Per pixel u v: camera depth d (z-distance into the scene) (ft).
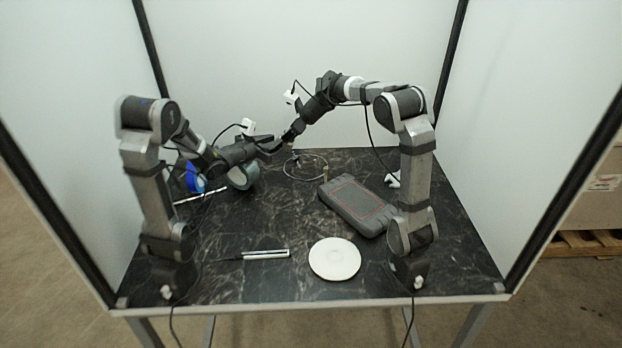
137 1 2.914
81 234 2.162
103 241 2.397
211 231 3.008
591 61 1.777
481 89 2.846
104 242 2.409
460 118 3.230
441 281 2.596
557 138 2.025
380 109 2.082
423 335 5.256
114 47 2.619
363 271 2.671
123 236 2.665
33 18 1.825
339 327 5.363
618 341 5.171
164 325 5.412
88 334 5.311
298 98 3.027
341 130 3.873
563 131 1.977
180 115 2.029
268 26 3.142
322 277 2.631
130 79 2.851
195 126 3.768
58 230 1.926
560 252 6.224
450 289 2.542
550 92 2.070
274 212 3.186
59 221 1.879
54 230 1.908
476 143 2.951
